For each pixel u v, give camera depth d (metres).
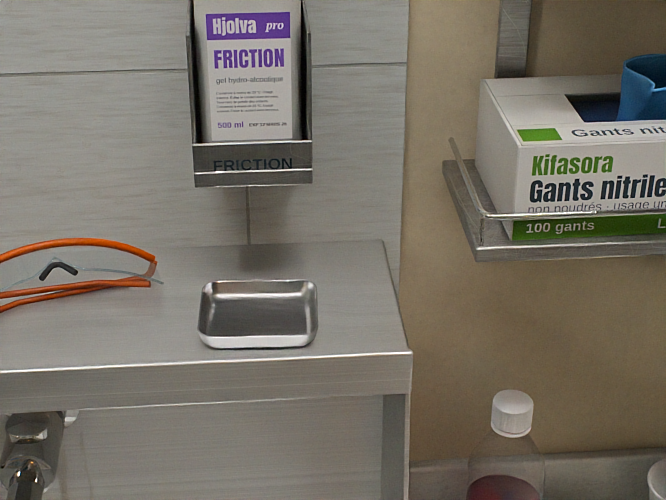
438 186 0.953
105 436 0.971
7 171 0.906
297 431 0.986
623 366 1.061
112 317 0.860
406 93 0.910
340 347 0.829
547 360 1.051
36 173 0.909
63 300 0.880
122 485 0.998
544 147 0.785
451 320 1.020
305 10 0.829
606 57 0.910
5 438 0.893
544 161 0.790
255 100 0.813
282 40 0.793
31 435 0.868
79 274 0.913
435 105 0.918
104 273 0.914
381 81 0.896
